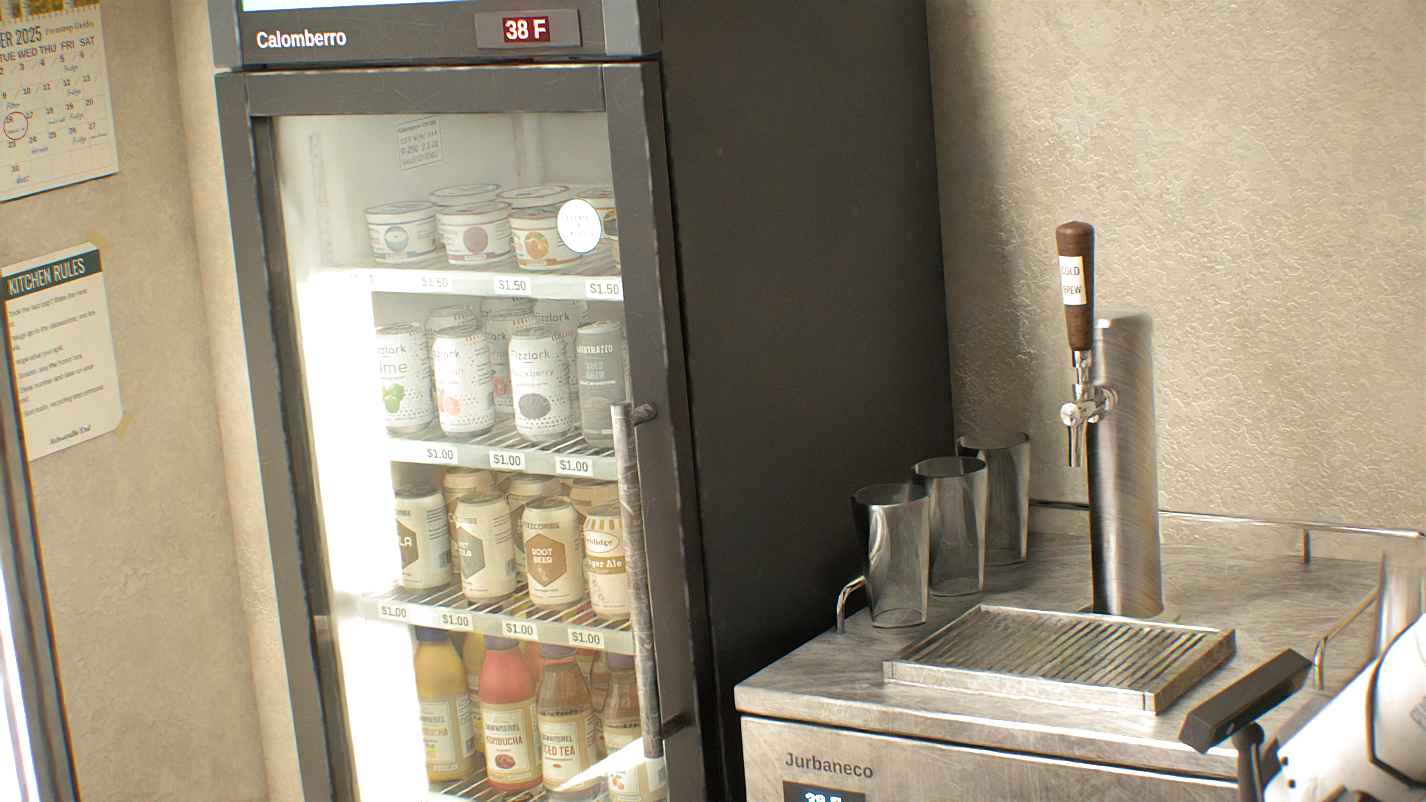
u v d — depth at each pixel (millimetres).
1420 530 2890
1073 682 2595
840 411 2996
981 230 3187
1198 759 2461
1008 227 3165
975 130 3159
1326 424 2994
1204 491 3102
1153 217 3055
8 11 3576
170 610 3925
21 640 2185
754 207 2820
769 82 2831
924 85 3119
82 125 3709
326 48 2861
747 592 2852
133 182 3809
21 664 2186
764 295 2847
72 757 2241
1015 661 2732
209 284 3936
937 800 2642
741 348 2814
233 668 4048
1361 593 2853
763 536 2873
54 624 3725
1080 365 2706
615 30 2638
